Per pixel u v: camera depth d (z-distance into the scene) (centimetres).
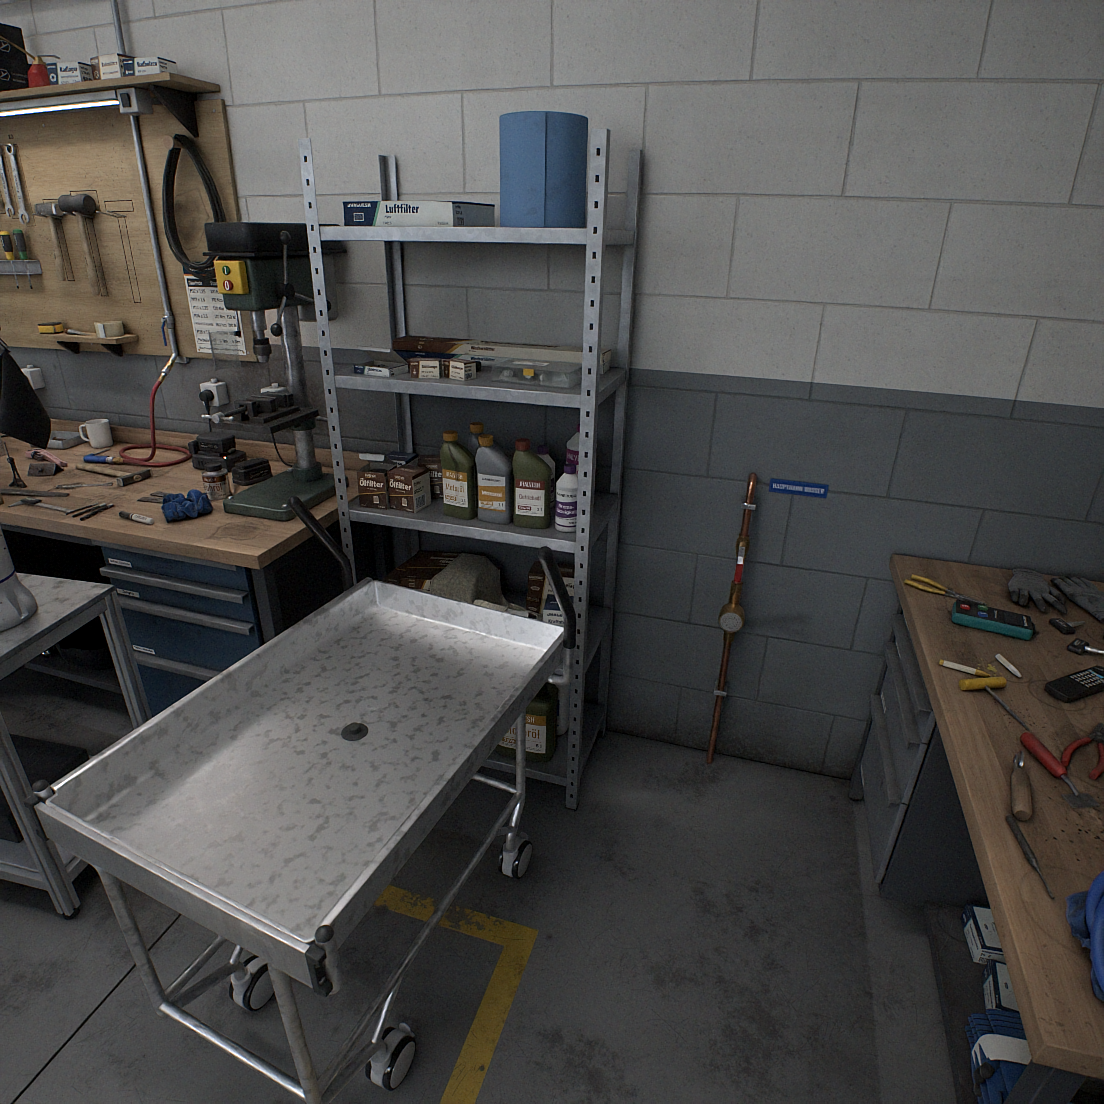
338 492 194.2
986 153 152.0
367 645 173.3
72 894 174.9
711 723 237.0
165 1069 143.9
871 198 162.5
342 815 122.4
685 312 186.1
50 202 228.3
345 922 98.6
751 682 225.8
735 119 164.4
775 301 178.3
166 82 185.0
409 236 158.9
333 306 205.0
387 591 187.7
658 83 166.2
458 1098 141.2
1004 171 152.3
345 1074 125.6
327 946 90.5
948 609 163.3
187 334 235.7
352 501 202.2
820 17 151.1
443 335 209.7
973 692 132.9
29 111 205.0
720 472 201.0
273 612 186.1
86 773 118.5
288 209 208.2
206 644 198.5
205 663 202.1
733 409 192.6
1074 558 180.6
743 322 182.7
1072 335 160.9
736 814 215.4
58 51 209.4
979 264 161.1
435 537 240.5
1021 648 147.8
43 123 219.4
